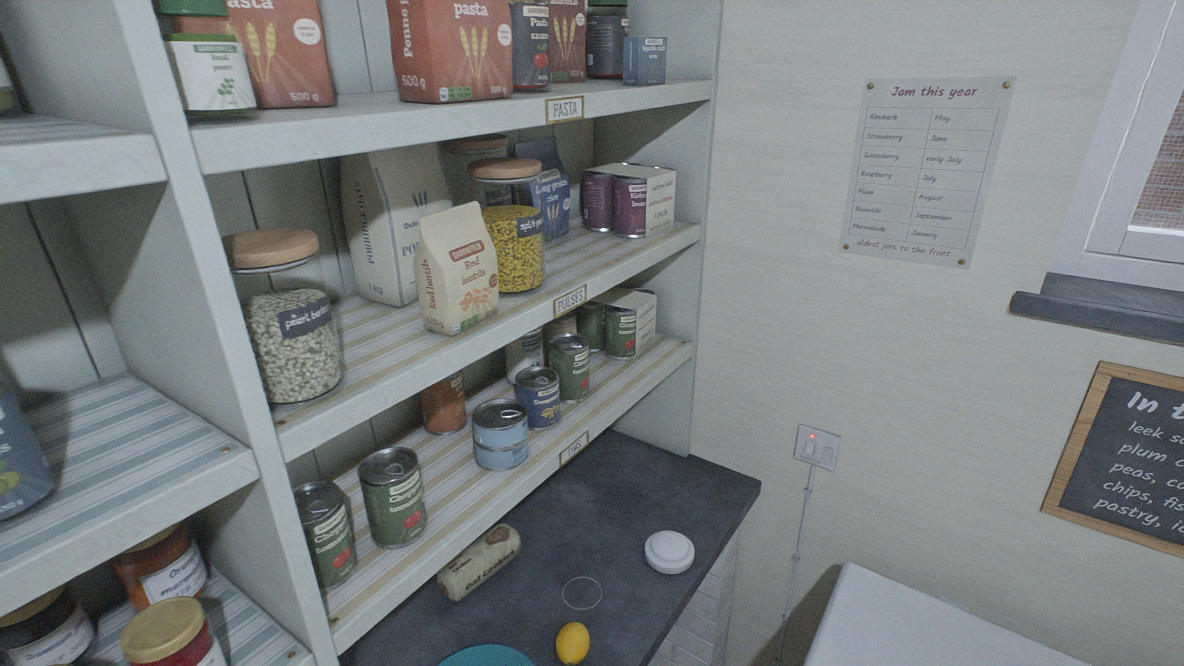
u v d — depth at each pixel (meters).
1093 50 0.834
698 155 1.179
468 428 1.040
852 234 1.094
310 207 0.805
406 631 1.045
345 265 0.869
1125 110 0.933
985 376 1.055
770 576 1.497
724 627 1.568
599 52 1.121
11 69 0.541
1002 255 0.977
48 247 0.598
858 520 1.299
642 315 1.254
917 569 1.261
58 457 0.533
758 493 1.399
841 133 1.047
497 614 1.075
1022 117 0.901
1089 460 1.007
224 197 0.716
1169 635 1.040
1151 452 0.955
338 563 0.727
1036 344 0.994
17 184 0.376
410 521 0.785
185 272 0.487
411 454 0.801
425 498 0.879
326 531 0.701
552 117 0.767
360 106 0.632
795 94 1.067
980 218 0.975
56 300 0.612
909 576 1.278
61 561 0.443
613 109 0.874
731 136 1.159
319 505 0.713
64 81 0.484
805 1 1.008
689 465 1.453
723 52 1.112
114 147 0.410
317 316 0.583
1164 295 0.956
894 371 1.141
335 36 0.779
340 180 0.831
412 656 1.003
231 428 0.556
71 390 0.637
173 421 0.582
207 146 0.455
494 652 0.938
